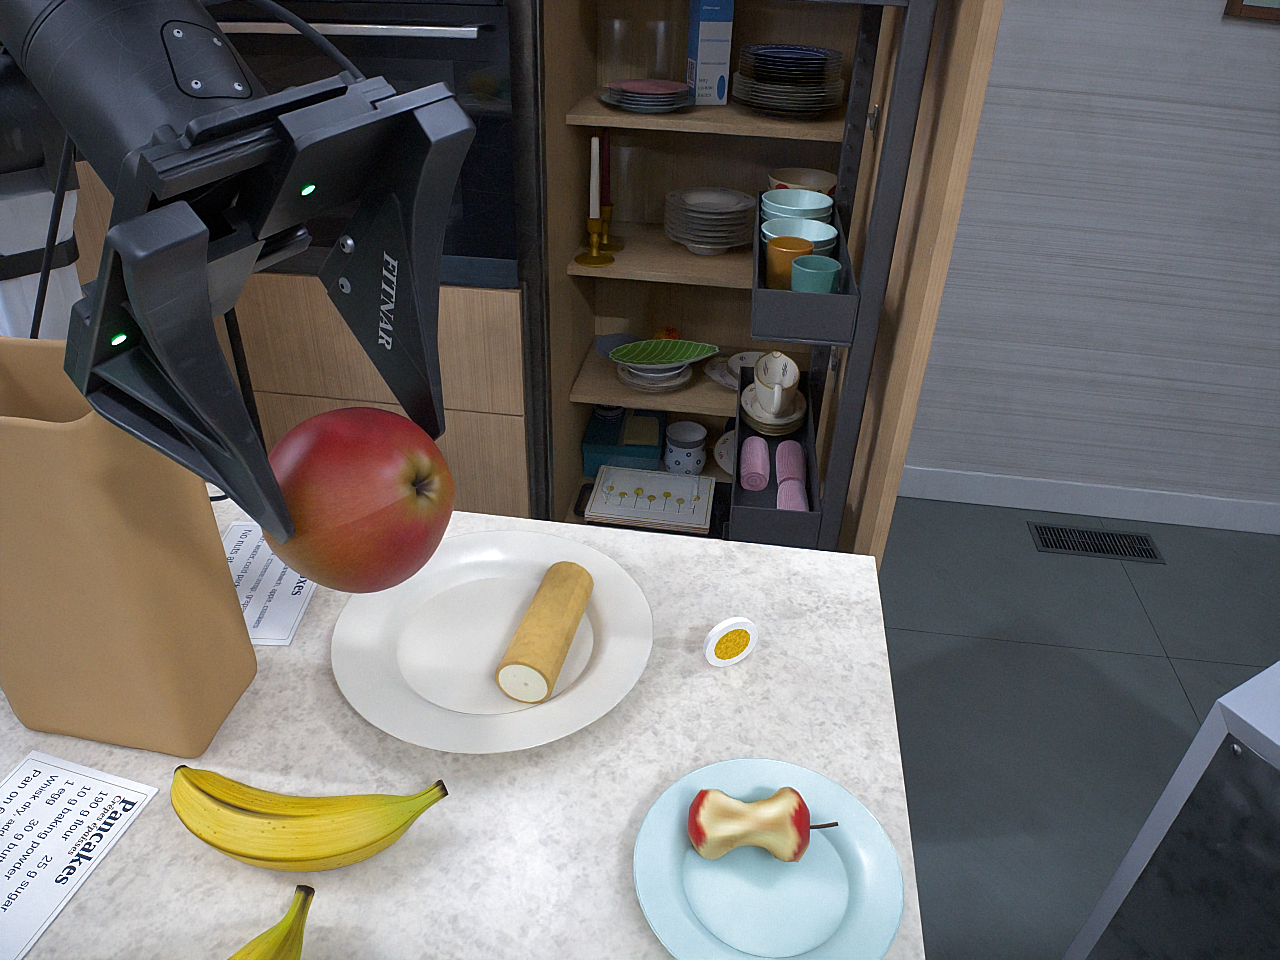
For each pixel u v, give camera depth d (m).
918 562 2.224
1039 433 2.318
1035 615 2.064
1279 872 0.680
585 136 1.882
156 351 0.227
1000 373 2.243
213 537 0.537
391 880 0.485
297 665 0.620
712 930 0.459
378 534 0.294
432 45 1.422
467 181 1.540
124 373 0.258
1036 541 2.306
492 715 0.569
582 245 1.944
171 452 0.279
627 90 1.660
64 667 0.512
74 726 0.545
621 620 0.644
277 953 0.415
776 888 0.481
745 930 0.460
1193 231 1.983
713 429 2.384
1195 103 1.838
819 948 0.447
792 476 1.345
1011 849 1.532
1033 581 2.171
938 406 2.319
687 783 0.526
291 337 1.762
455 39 1.412
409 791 0.535
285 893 0.475
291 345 1.773
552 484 1.921
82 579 0.468
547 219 1.614
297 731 0.571
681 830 0.502
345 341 1.750
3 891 0.463
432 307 0.305
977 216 2.041
